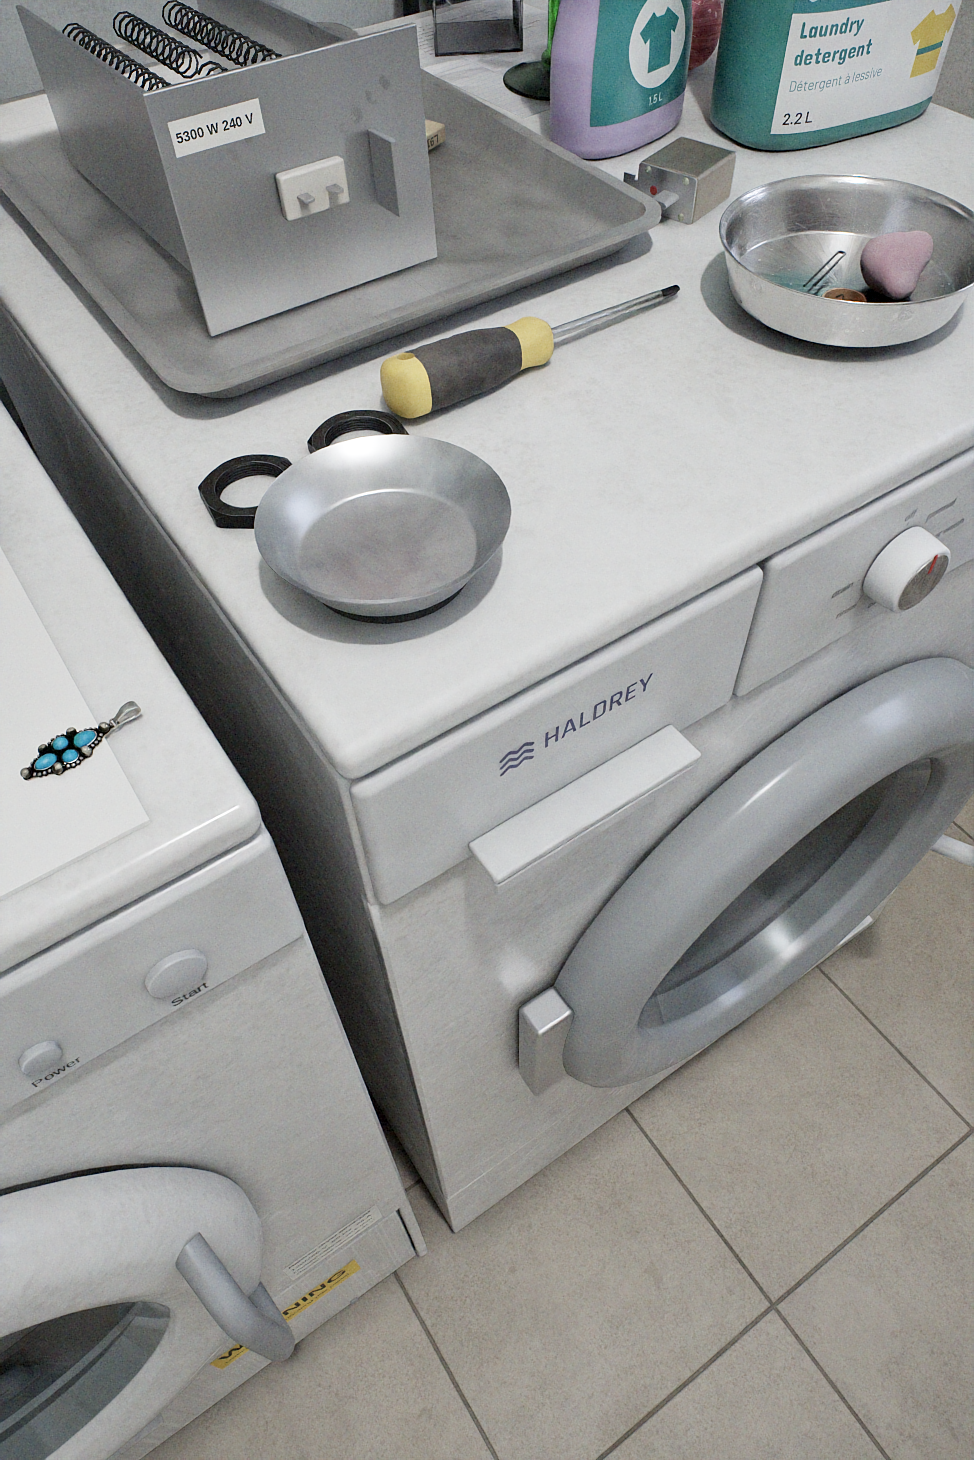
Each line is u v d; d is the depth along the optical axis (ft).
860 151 2.312
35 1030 1.255
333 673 1.351
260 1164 2.065
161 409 1.748
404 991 1.896
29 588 1.473
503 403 1.730
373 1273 3.329
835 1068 4.111
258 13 2.073
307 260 1.876
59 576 1.487
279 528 1.431
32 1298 1.476
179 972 1.332
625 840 2.032
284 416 1.724
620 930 2.155
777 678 1.926
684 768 1.682
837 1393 3.427
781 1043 4.182
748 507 1.540
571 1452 3.342
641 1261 3.691
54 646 1.386
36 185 2.313
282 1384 3.485
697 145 2.133
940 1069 4.097
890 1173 3.855
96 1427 2.236
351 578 1.414
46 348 1.890
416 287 1.974
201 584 1.576
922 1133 3.943
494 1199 3.652
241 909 1.342
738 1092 4.062
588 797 1.637
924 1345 3.503
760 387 1.738
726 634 1.629
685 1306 3.597
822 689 2.105
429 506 1.508
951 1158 3.882
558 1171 3.893
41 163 2.387
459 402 1.735
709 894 2.087
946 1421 3.366
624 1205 3.811
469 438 1.670
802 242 1.973
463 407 1.726
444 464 1.498
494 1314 3.598
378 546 1.455
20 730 1.294
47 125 2.484
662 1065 2.906
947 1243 3.699
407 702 1.315
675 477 1.590
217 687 1.997
